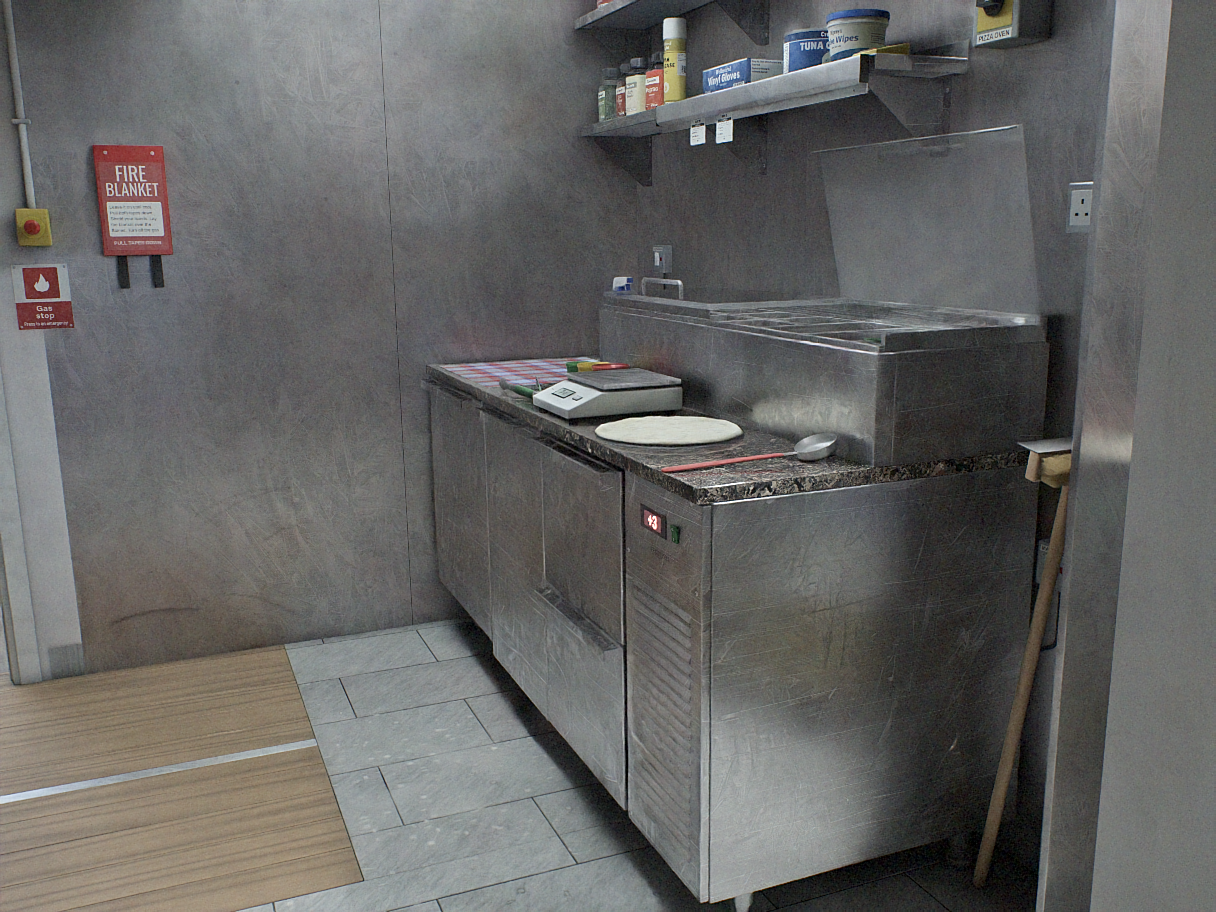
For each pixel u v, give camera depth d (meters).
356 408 3.456
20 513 3.138
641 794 2.145
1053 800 1.863
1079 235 1.958
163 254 3.109
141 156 3.039
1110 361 1.721
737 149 2.890
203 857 2.311
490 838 2.370
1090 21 1.892
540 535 2.574
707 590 1.823
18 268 3.017
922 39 2.294
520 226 3.551
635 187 3.680
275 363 3.334
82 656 3.272
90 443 3.175
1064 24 1.945
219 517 3.356
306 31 3.190
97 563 3.244
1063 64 1.955
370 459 3.505
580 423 2.379
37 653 3.215
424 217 3.425
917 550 1.978
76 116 3.004
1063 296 2.005
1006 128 1.895
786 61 2.476
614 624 2.185
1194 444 0.767
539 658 2.672
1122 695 0.848
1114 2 1.593
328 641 3.529
